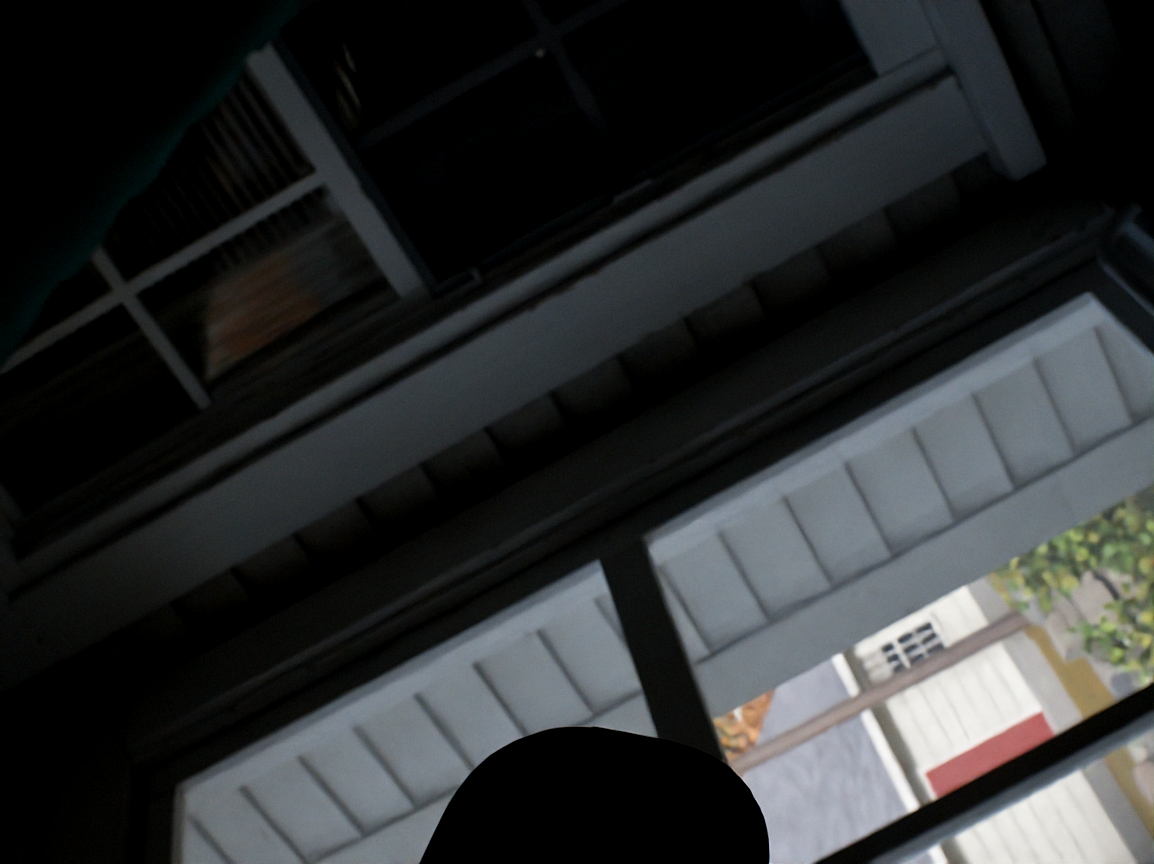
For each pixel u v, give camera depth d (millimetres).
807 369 2410
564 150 2388
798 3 2342
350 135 2332
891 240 2480
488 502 2546
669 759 118
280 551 2561
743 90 2388
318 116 2307
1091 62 2408
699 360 2519
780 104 2399
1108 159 2485
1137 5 2380
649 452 2440
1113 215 2237
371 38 2276
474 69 2317
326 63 2282
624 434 2511
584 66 2338
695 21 2333
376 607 2469
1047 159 2469
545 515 2443
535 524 2438
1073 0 2360
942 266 2448
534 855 114
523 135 2370
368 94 2310
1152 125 2457
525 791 118
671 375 2532
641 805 115
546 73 2335
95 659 2600
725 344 2525
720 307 2494
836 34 2371
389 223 2391
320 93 2295
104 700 2640
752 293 2483
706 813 115
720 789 116
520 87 2338
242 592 2578
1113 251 2208
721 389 2478
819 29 2364
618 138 2392
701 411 2458
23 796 2532
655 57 2347
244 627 2613
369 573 2552
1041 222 2412
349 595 2531
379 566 2554
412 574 2492
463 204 2402
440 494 2557
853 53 2380
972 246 2451
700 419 2443
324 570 2598
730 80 2378
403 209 2391
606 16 2311
